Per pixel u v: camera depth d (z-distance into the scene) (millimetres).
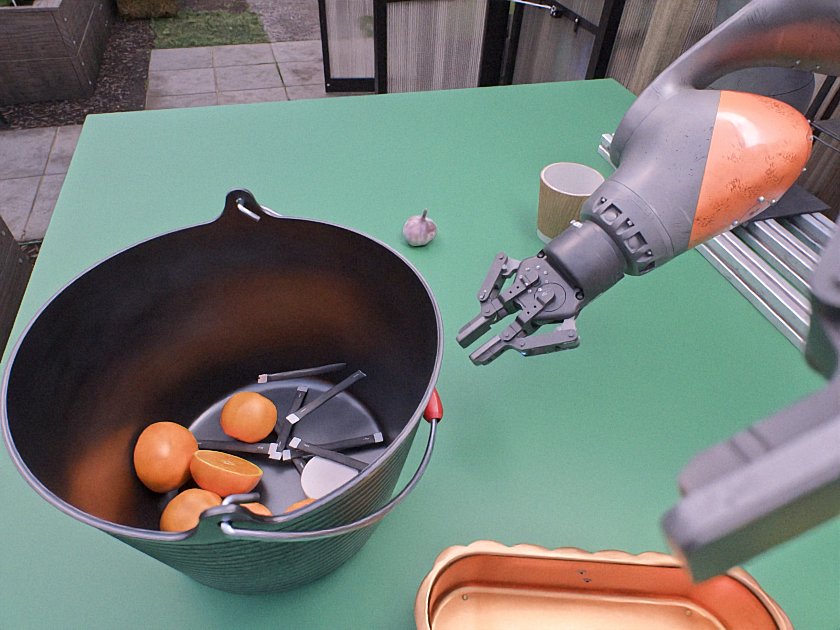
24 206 2451
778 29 460
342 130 1167
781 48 473
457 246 892
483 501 576
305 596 501
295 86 3528
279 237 561
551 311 529
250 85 3509
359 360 619
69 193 951
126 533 316
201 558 357
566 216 846
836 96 2207
